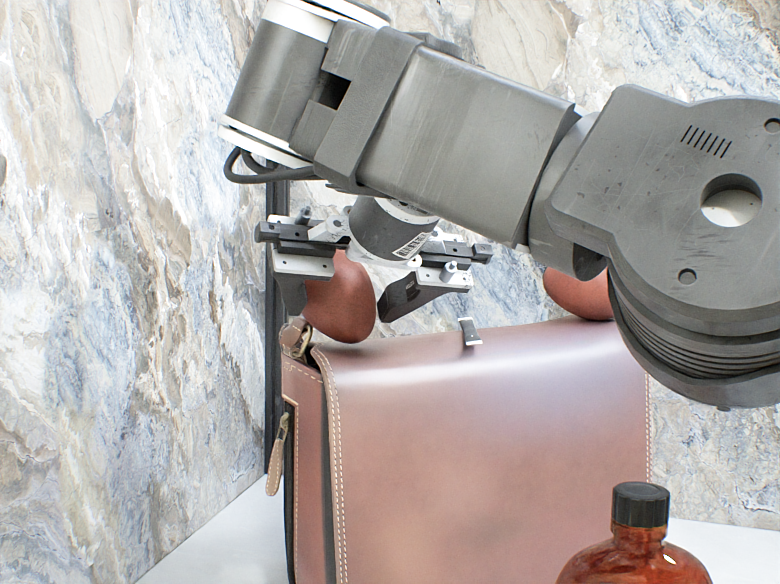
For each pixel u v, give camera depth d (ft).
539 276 4.065
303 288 2.969
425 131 1.702
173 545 3.727
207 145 3.741
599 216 1.527
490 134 1.668
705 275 1.457
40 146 2.869
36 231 2.880
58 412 3.035
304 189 4.242
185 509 3.790
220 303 3.924
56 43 2.900
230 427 4.079
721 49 3.782
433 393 3.061
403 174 1.712
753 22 3.743
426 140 1.701
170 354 3.607
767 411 3.935
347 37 1.773
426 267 2.934
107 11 3.113
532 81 3.960
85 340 3.134
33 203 2.859
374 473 2.995
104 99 3.132
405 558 3.049
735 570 3.678
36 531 2.980
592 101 3.918
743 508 4.011
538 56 3.941
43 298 2.931
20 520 2.909
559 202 1.551
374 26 1.871
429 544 3.078
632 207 1.520
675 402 4.013
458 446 3.096
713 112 1.543
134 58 3.265
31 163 2.839
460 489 3.105
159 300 3.513
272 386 4.352
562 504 3.256
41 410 2.960
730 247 1.463
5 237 2.762
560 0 3.891
